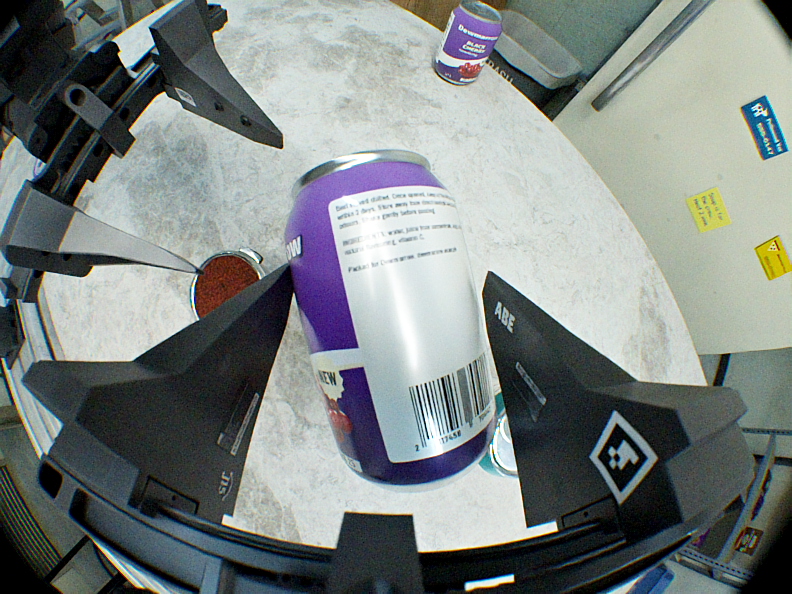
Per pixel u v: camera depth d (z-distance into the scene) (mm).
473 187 306
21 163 202
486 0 738
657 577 520
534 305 76
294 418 233
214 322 62
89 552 447
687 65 194
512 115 344
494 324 89
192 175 259
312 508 216
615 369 51
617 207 348
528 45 854
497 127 333
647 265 339
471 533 231
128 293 224
